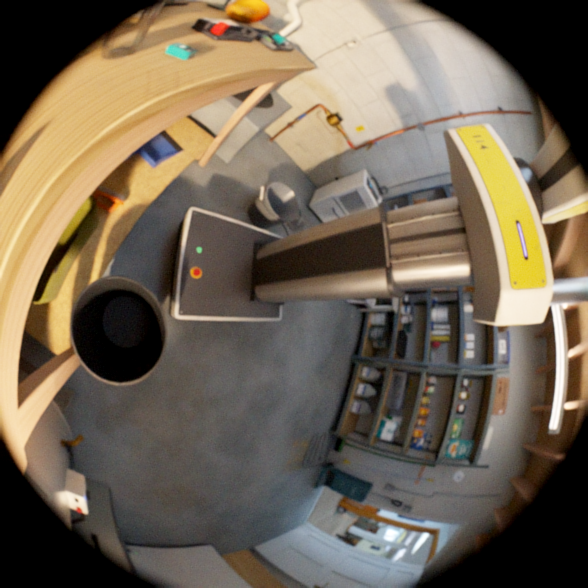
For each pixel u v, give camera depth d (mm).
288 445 1345
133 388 658
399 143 1057
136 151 497
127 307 684
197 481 759
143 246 748
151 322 741
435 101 577
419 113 740
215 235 785
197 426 862
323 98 926
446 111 596
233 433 1017
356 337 2220
